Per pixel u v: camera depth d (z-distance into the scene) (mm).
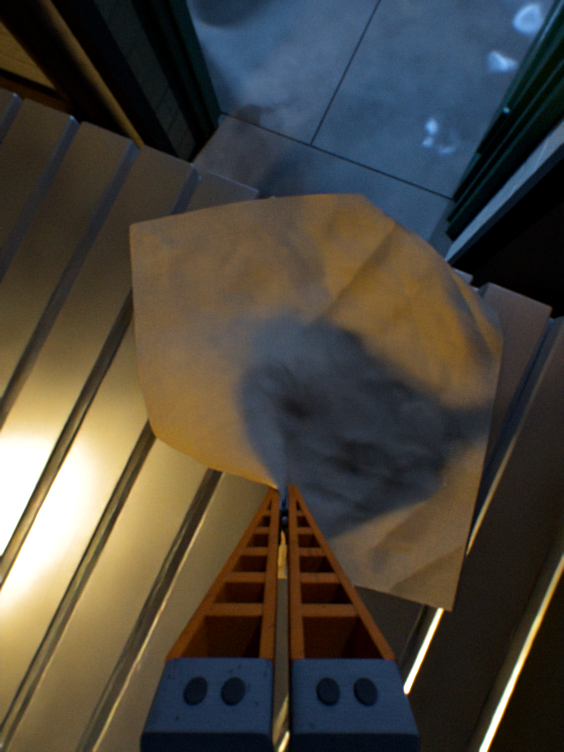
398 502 188
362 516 189
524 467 185
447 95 1114
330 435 193
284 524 134
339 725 57
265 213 207
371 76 1141
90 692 194
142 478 202
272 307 201
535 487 184
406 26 1145
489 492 187
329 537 186
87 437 207
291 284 203
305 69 1163
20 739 195
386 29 1150
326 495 189
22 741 195
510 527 183
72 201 220
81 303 214
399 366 193
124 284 213
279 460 143
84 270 216
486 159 895
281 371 169
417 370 192
